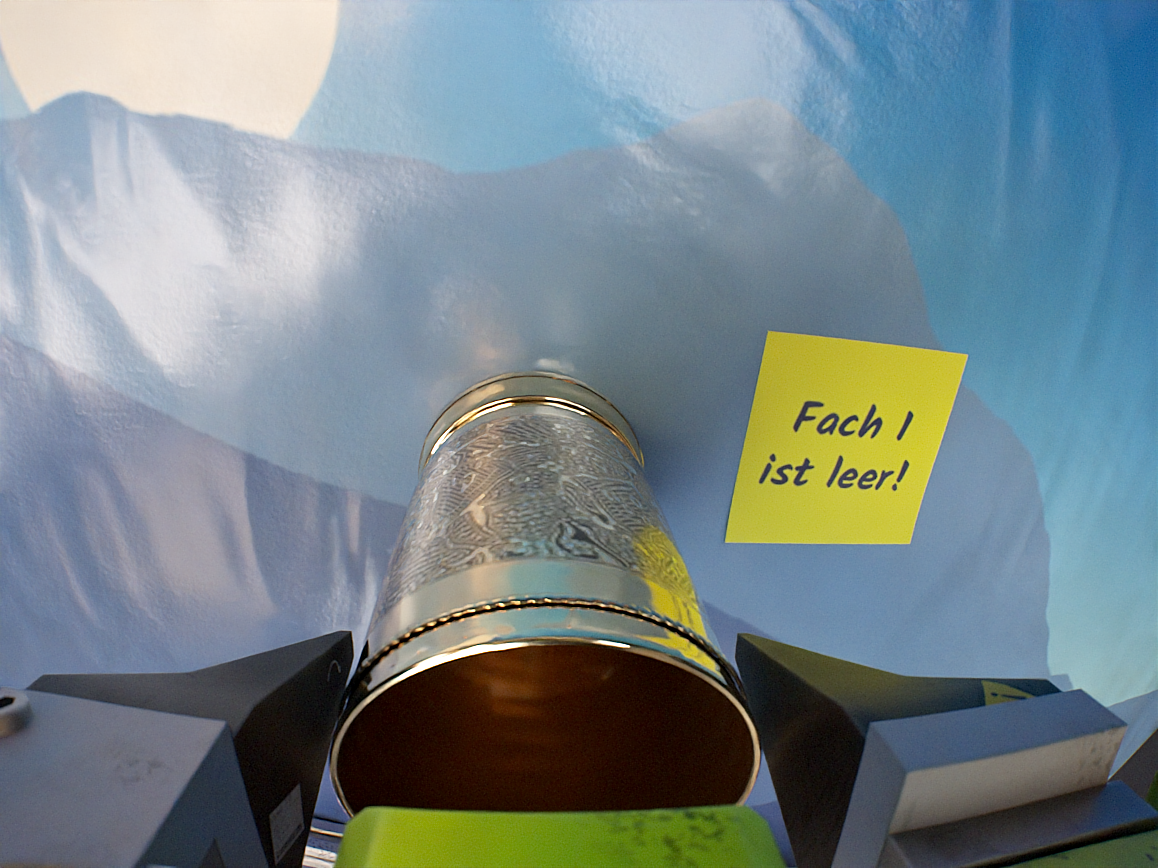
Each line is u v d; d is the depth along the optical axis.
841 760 0.089
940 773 0.072
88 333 0.184
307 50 0.158
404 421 0.212
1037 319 0.218
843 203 0.194
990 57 0.175
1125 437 0.247
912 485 0.243
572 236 0.191
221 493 0.216
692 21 0.166
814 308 0.208
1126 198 0.199
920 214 0.197
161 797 0.059
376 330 0.197
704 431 0.224
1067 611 0.292
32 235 0.167
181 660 0.248
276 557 0.229
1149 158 0.192
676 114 0.178
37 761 0.060
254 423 0.206
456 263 0.191
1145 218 0.203
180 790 0.061
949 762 0.072
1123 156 0.191
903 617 0.276
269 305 0.190
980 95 0.180
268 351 0.196
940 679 0.100
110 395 0.195
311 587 0.237
